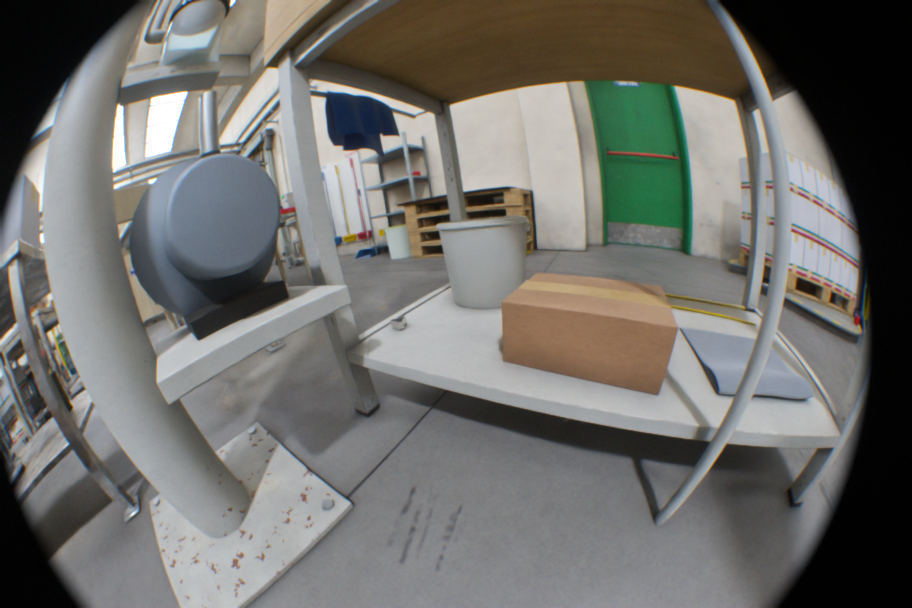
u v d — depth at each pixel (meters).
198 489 0.267
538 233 2.246
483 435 0.502
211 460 0.315
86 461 0.192
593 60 0.331
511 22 0.251
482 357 0.429
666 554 0.186
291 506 0.371
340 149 3.519
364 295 1.641
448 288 0.849
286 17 0.195
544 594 0.212
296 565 0.279
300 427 0.590
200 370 0.220
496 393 0.353
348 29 0.219
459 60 0.417
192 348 0.249
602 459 0.382
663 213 1.864
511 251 0.556
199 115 0.213
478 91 0.604
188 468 0.260
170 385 0.190
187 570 0.205
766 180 0.513
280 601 0.217
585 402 0.290
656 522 0.236
